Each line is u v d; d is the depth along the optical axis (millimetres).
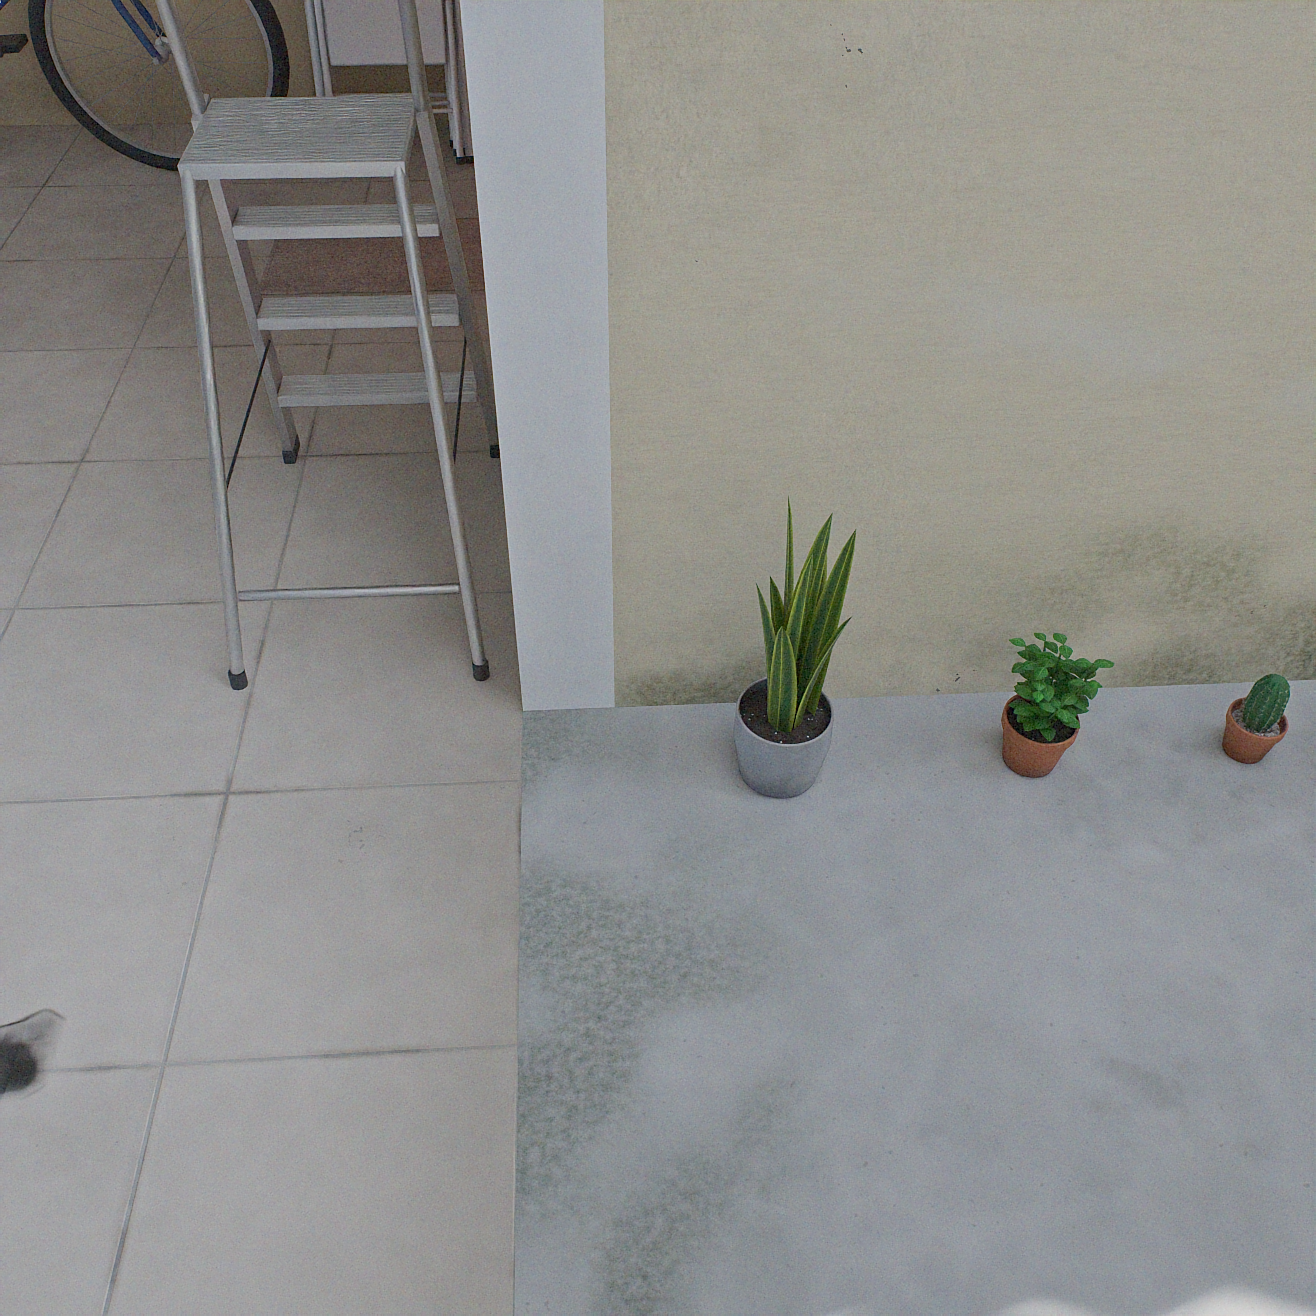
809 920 1760
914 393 1677
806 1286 1407
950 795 1929
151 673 2100
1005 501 1814
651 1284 1407
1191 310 1618
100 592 2248
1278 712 1910
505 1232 1446
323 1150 1513
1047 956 1723
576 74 1366
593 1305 1390
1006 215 1511
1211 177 1495
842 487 1777
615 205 1471
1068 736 1913
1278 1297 1405
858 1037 1630
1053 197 1500
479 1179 1490
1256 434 1761
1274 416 1742
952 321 1606
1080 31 1370
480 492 2478
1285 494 1839
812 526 1823
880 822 1889
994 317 1606
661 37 1346
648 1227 1452
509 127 1401
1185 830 1885
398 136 1777
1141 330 1633
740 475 1751
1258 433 1760
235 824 1871
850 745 2002
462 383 2182
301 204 3418
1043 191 1494
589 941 1731
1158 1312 1392
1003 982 1692
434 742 1996
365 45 3430
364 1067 1592
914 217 1505
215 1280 1404
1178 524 1866
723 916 1763
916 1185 1491
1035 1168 1508
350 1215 1458
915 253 1538
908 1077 1591
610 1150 1517
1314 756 1997
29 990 1666
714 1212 1465
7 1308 1381
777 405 1676
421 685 2088
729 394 1659
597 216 1478
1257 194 1514
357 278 3104
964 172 1471
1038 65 1392
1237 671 2096
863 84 1394
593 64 1360
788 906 1777
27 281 3084
